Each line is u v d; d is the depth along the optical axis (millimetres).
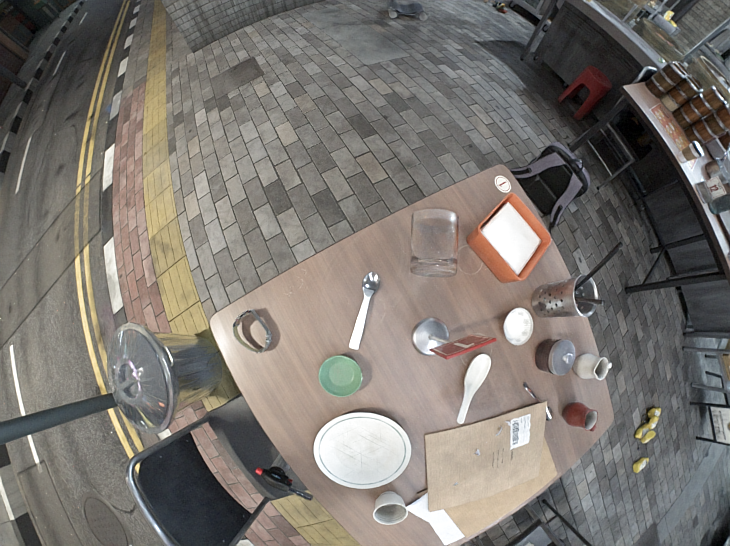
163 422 622
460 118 1399
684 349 1099
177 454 456
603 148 1436
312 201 1285
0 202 1369
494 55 1586
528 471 373
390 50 1535
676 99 556
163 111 1457
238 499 982
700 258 903
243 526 440
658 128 578
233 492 992
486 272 462
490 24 1739
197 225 1261
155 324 1159
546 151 963
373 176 1309
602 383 416
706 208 511
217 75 1511
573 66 1285
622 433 1025
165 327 1159
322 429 393
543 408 397
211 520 389
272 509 980
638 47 644
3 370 981
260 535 929
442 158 1335
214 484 498
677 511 806
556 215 1141
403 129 1369
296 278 457
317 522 973
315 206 1280
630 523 842
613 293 1212
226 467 1023
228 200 1287
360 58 1506
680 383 1065
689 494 829
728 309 753
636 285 1115
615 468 973
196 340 1031
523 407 415
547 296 396
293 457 398
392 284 457
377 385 426
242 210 1275
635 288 1109
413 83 1455
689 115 536
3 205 1356
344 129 1366
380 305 450
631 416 1045
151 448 387
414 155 1336
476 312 449
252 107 1414
